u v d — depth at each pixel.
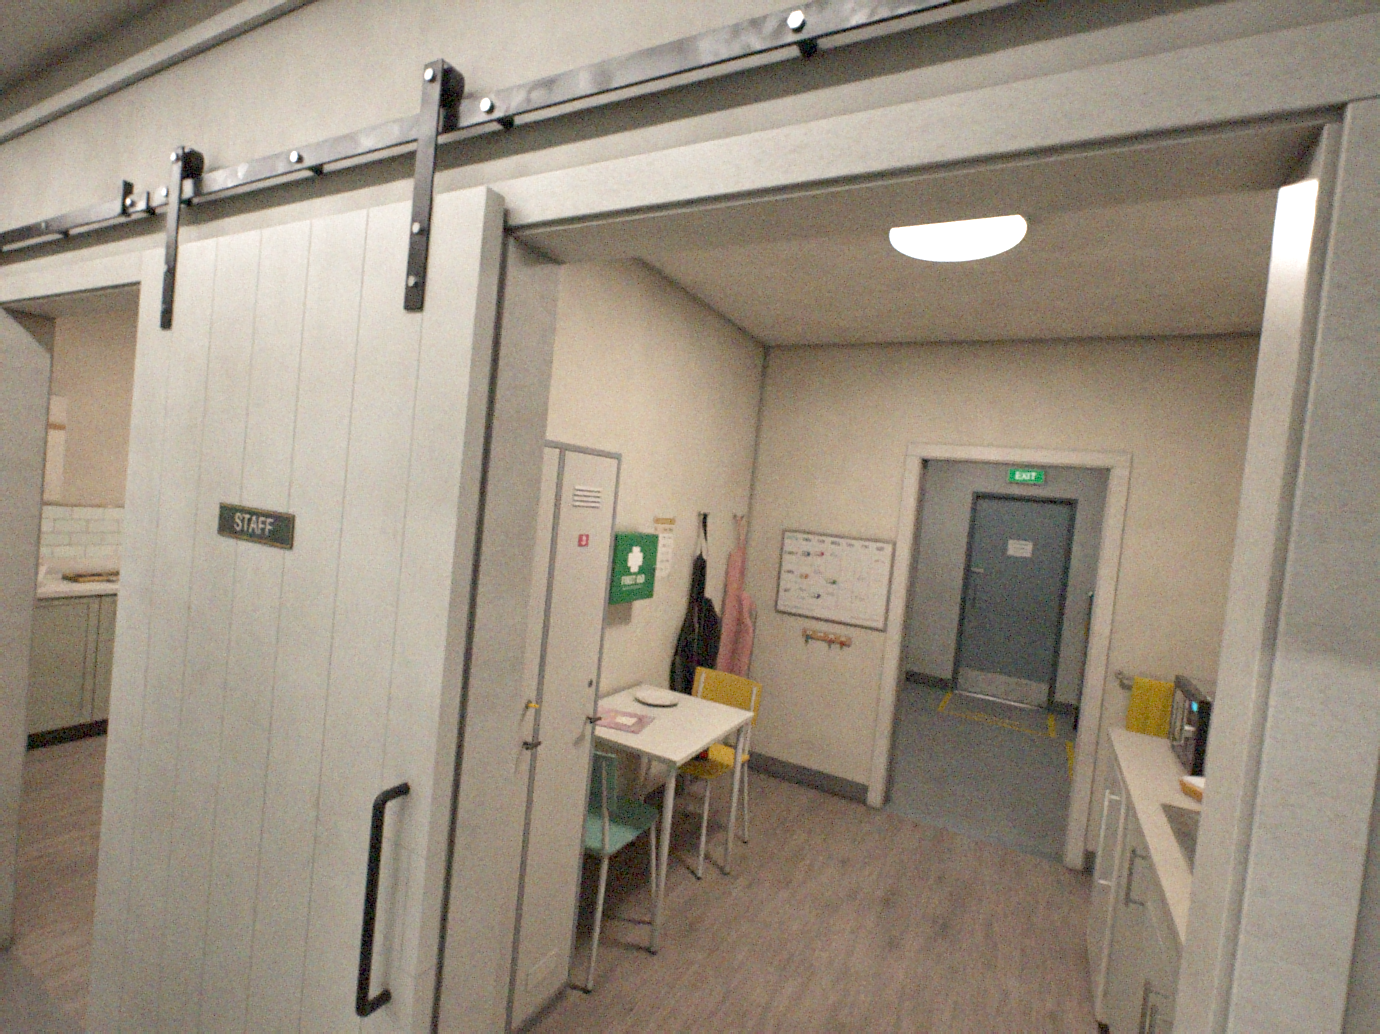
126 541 1.433
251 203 1.332
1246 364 3.063
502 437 1.018
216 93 1.406
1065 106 0.634
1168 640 3.183
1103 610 3.303
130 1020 1.380
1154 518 3.219
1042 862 3.382
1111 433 3.312
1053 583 6.370
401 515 1.007
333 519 1.087
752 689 3.277
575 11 0.940
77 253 1.723
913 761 4.625
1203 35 0.593
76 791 3.130
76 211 1.631
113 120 1.639
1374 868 0.529
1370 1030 0.528
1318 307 0.551
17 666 2.091
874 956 2.526
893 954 2.549
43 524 3.833
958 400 3.659
